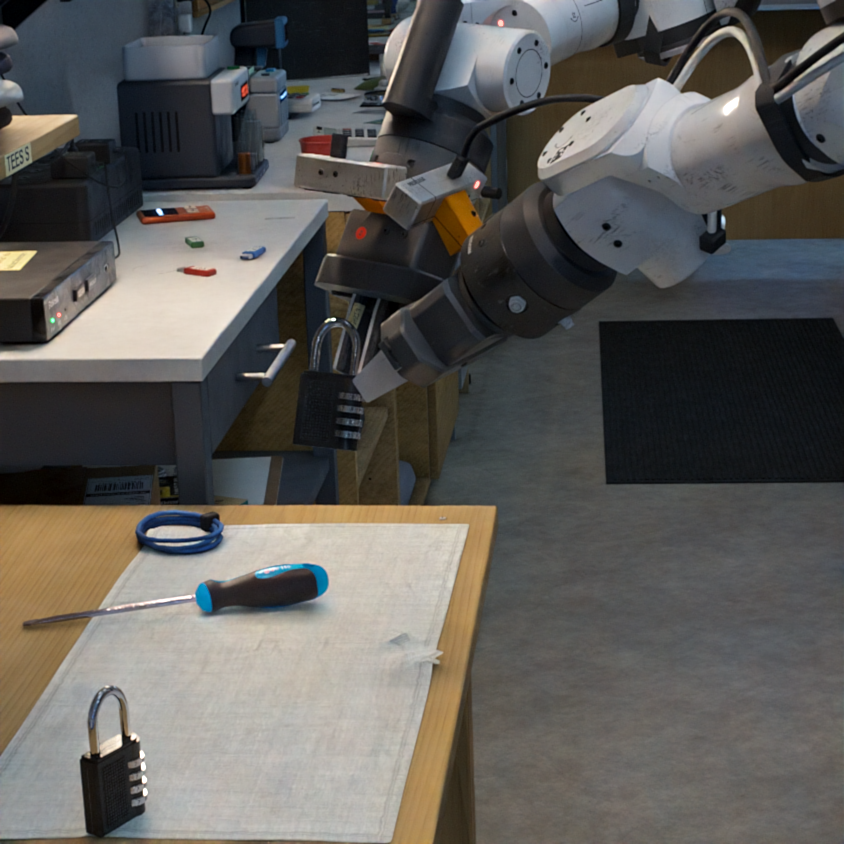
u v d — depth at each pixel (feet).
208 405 6.838
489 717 10.754
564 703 10.893
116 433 6.861
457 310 4.520
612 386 16.924
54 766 4.771
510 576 12.759
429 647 5.385
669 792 9.856
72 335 7.012
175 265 8.095
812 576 12.580
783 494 14.115
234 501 8.622
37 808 4.567
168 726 4.967
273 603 5.654
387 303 4.958
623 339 18.443
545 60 5.047
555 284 4.379
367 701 5.069
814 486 14.260
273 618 5.622
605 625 11.929
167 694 5.149
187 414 6.731
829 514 13.680
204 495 6.811
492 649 11.640
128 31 11.514
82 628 5.612
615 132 4.073
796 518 13.625
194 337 6.923
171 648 5.439
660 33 5.559
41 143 5.815
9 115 5.845
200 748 4.841
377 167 4.733
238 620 5.617
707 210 4.085
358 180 4.773
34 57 9.699
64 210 8.411
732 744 10.341
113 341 6.908
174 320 7.176
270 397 9.961
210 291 7.612
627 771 10.089
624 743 10.396
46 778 4.711
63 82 10.193
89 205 8.440
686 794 9.829
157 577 5.969
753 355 17.720
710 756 10.218
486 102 5.001
